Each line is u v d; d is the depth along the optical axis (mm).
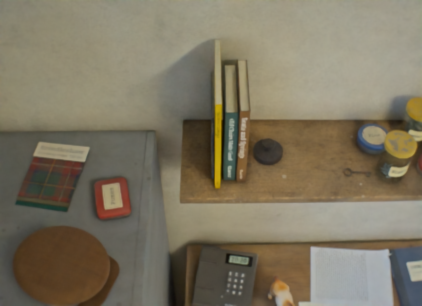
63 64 1322
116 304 1164
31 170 1396
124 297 1176
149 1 1189
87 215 1316
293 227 1875
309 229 1886
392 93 1400
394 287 1804
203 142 1417
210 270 1796
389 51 1294
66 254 1181
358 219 1844
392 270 1831
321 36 1263
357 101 1423
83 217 1312
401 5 1192
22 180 1384
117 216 1301
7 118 1463
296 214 1815
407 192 1312
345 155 1389
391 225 1877
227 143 1237
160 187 1644
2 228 1288
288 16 1221
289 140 1422
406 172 1353
